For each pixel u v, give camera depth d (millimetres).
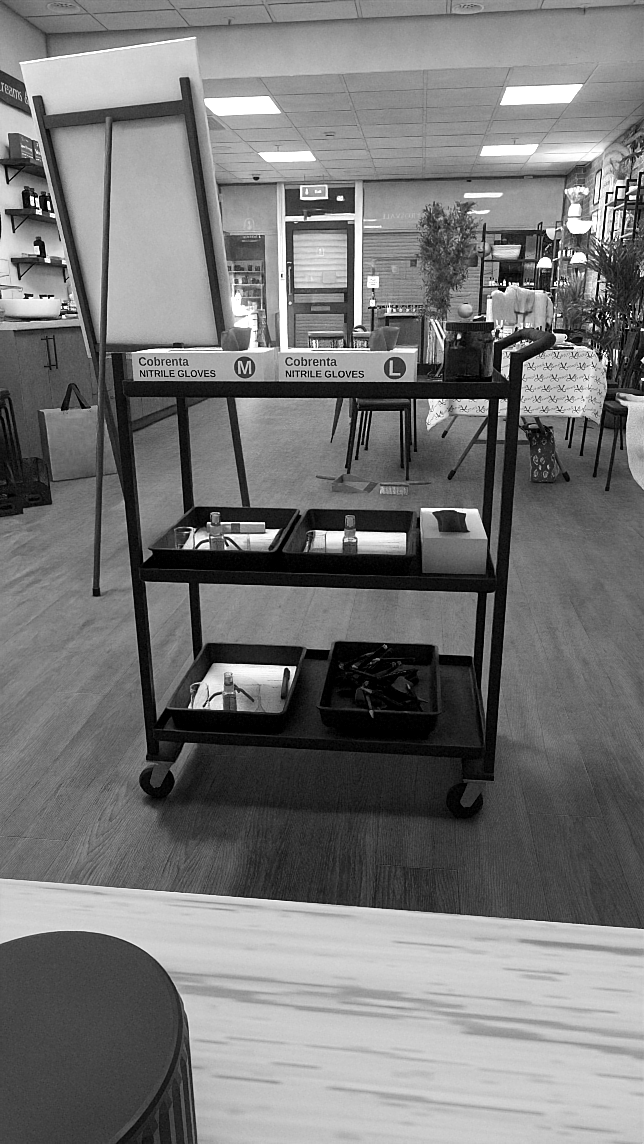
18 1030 80
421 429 6524
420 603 2745
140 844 1529
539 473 4557
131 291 2950
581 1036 99
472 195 17588
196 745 1871
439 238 9863
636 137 6254
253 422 6987
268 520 1797
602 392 4254
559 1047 97
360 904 1372
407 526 1761
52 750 1855
